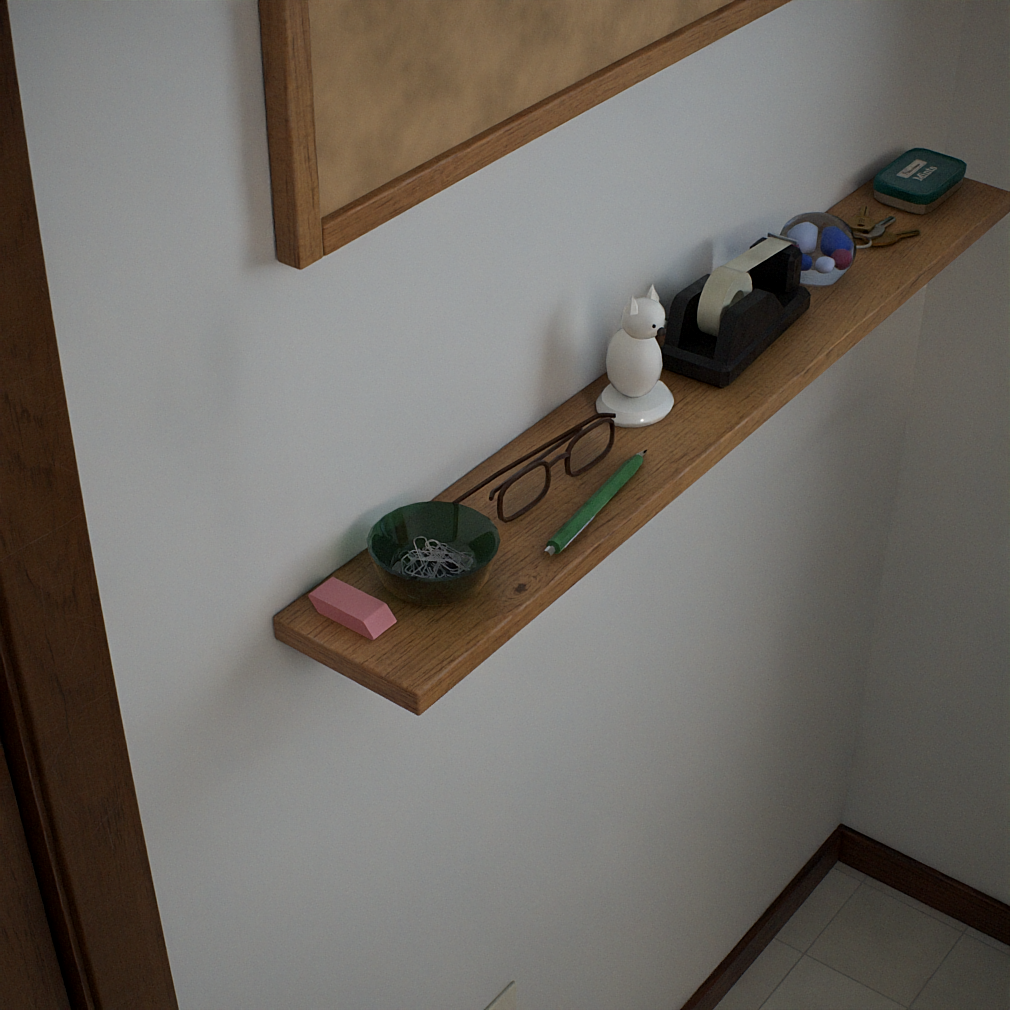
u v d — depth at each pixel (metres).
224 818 1.177
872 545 2.032
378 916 1.403
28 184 0.818
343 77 0.977
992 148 1.738
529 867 1.599
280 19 0.911
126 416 0.958
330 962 1.368
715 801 1.927
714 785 1.905
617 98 1.237
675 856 1.892
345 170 1.010
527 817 1.556
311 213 0.988
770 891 2.218
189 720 1.106
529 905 1.631
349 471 1.146
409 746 1.341
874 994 2.195
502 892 1.573
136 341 0.942
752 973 2.225
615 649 1.572
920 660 2.128
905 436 1.981
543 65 1.128
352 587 1.139
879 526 2.027
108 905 1.086
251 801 1.196
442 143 1.074
